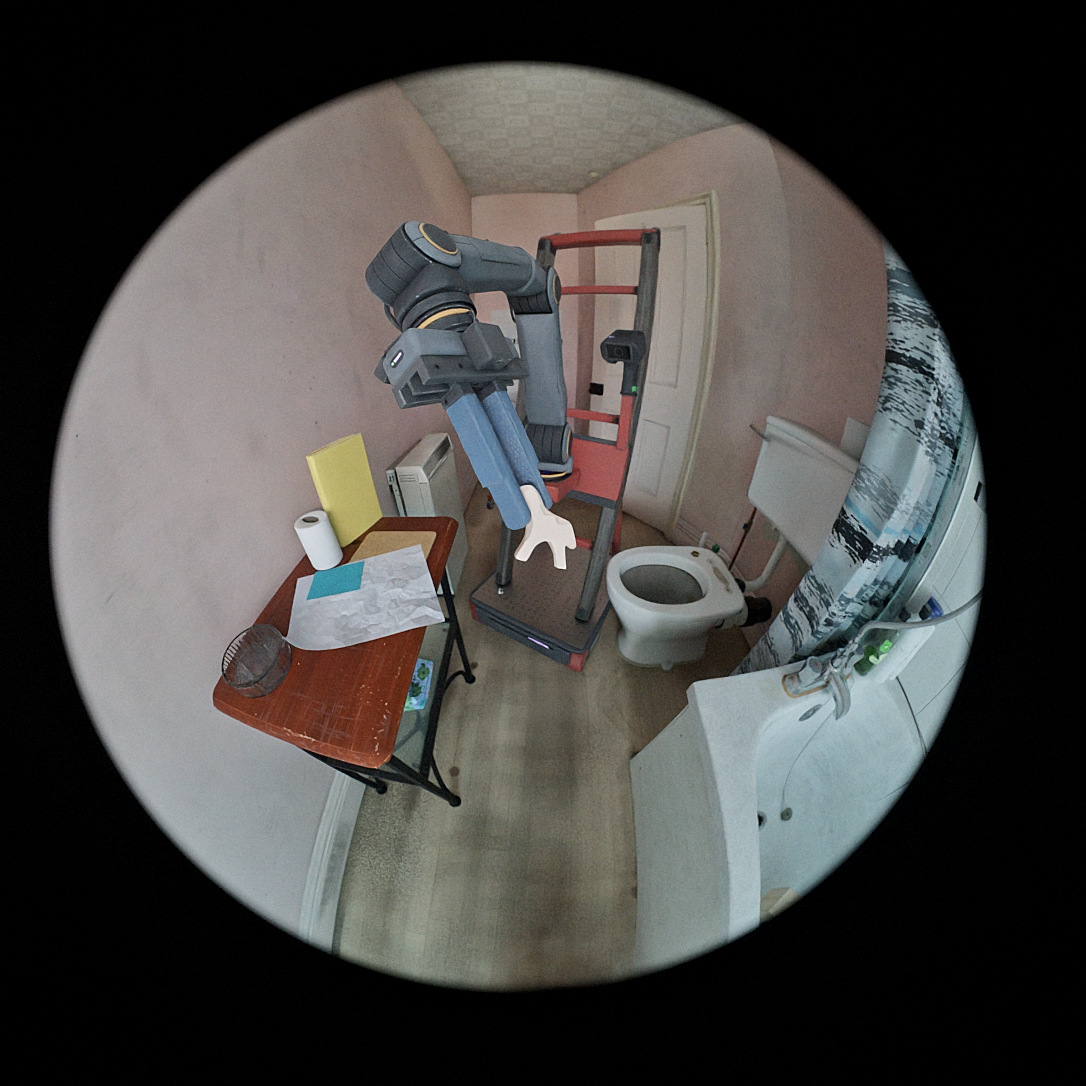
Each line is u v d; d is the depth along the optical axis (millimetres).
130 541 200
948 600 202
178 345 229
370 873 454
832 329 547
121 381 141
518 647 1231
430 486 1090
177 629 276
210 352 301
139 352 157
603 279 1490
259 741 395
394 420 1077
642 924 287
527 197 1593
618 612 971
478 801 714
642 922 294
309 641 410
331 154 297
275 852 276
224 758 290
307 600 488
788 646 517
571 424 2754
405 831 605
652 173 893
